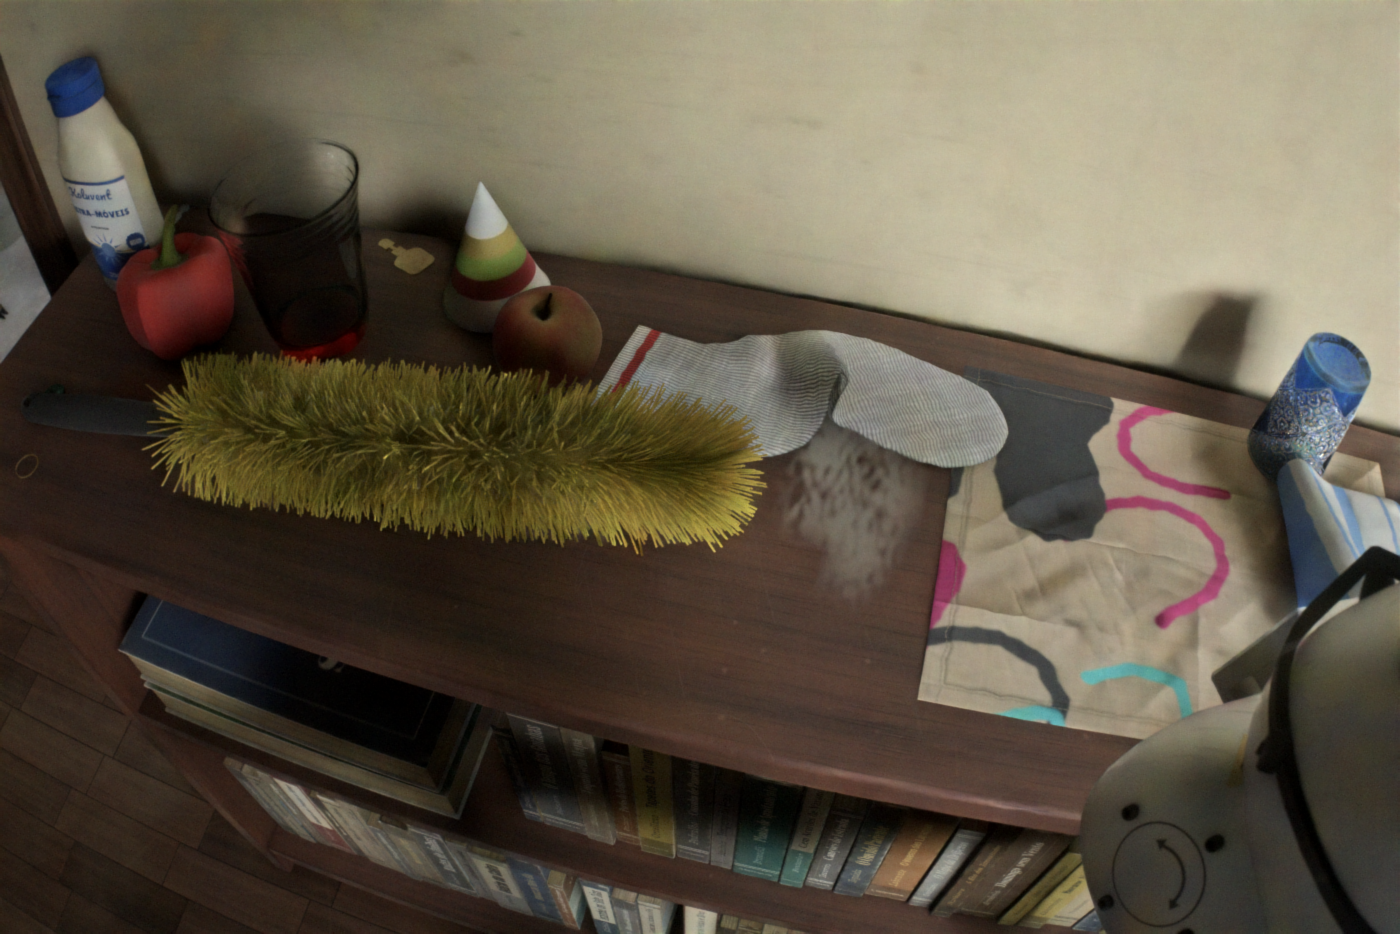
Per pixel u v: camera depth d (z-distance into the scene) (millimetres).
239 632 779
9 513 547
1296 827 159
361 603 523
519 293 594
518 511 512
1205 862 224
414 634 513
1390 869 132
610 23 576
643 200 672
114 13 631
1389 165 497
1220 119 517
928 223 631
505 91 629
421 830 931
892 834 643
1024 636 520
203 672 753
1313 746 160
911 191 616
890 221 637
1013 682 503
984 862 641
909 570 546
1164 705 493
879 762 476
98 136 569
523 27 589
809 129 601
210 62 654
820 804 624
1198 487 584
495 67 616
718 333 654
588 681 500
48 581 688
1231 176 542
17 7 637
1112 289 629
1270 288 590
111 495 560
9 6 637
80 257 859
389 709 745
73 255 851
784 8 544
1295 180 528
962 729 487
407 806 796
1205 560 550
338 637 509
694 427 518
